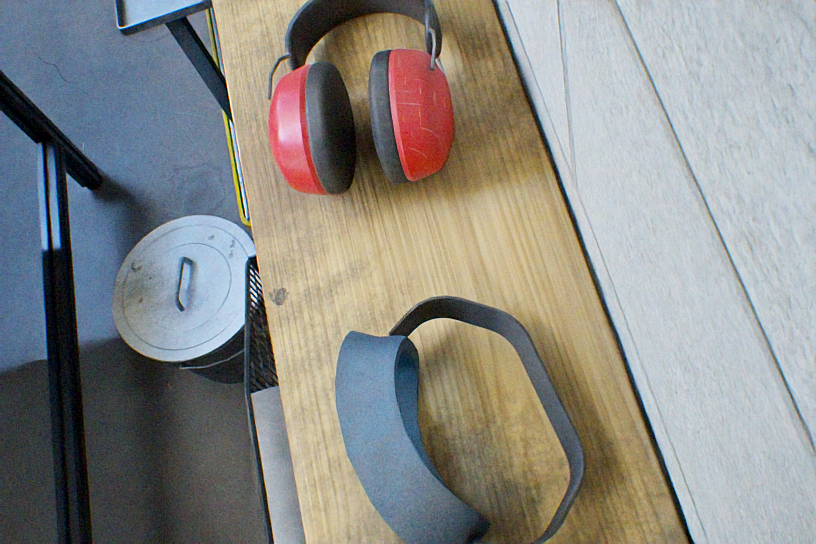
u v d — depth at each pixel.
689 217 0.293
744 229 0.237
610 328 0.578
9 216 2.269
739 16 0.194
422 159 0.596
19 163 2.335
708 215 0.269
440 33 0.671
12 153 2.354
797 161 0.186
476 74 0.679
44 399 2.032
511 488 0.548
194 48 1.579
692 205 0.284
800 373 0.227
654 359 0.458
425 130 0.586
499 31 0.691
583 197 0.543
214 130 2.247
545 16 0.473
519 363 0.579
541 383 0.557
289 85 0.611
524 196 0.628
